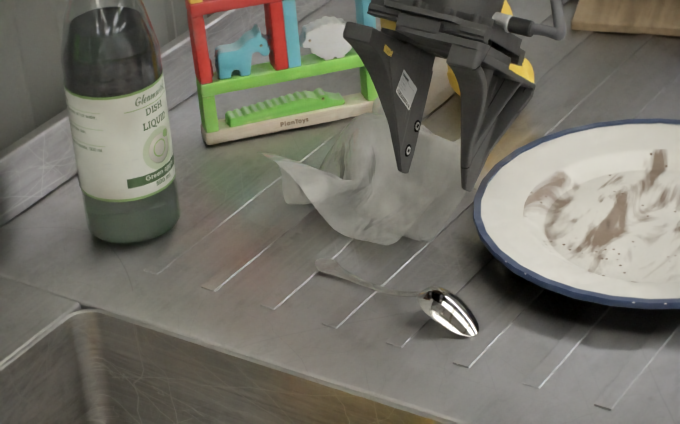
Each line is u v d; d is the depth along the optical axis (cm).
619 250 121.5
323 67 138.9
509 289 119.1
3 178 129.9
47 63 145.2
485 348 113.2
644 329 113.9
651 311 115.6
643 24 151.0
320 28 137.7
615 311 116.0
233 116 139.4
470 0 111.7
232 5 134.5
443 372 111.6
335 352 114.3
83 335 121.5
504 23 112.5
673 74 144.4
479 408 108.1
